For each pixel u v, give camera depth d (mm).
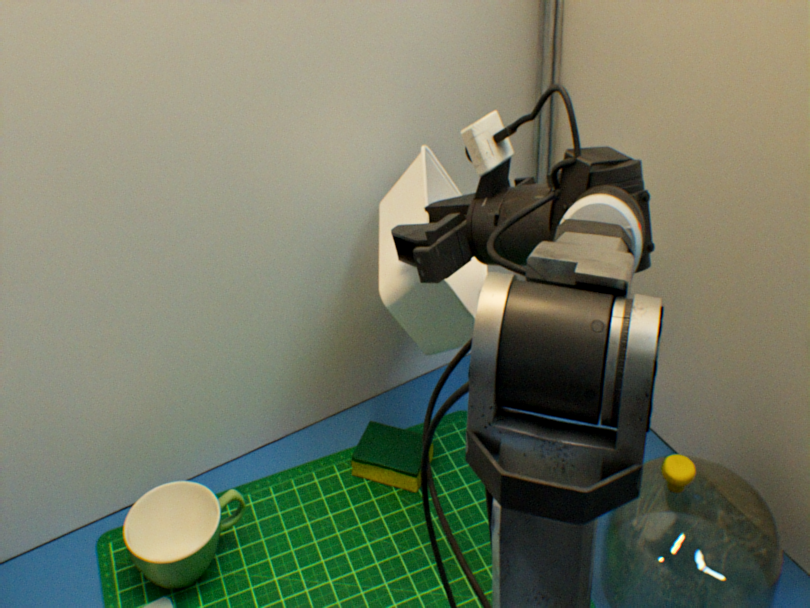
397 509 989
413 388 1147
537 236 724
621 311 454
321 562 938
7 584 935
